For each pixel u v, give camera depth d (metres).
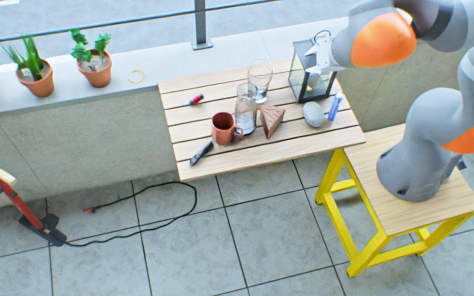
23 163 1.944
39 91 1.621
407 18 1.899
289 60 1.774
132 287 2.032
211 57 1.798
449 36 1.047
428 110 1.401
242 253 2.135
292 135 1.597
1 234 2.131
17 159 1.909
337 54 1.133
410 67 2.087
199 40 1.811
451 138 1.385
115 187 2.281
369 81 2.098
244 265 2.105
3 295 1.989
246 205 2.262
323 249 2.160
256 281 2.070
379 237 1.683
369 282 2.089
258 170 2.367
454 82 2.306
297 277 2.087
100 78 1.642
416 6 1.055
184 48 1.816
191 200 2.263
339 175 2.372
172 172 2.339
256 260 2.120
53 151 1.927
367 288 2.075
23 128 1.753
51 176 2.084
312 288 2.064
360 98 2.203
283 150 1.564
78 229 2.161
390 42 0.993
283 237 2.183
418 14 1.068
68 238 2.136
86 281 2.037
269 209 2.255
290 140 1.586
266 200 2.280
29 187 2.114
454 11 1.027
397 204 1.682
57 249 2.106
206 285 2.050
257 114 1.636
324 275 2.097
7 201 2.168
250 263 2.111
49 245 2.115
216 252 2.130
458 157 1.641
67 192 2.240
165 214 2.218
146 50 1.802
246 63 1.790
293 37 1.874
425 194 1.670
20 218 2.162
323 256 2.143
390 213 1.661
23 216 2.165
